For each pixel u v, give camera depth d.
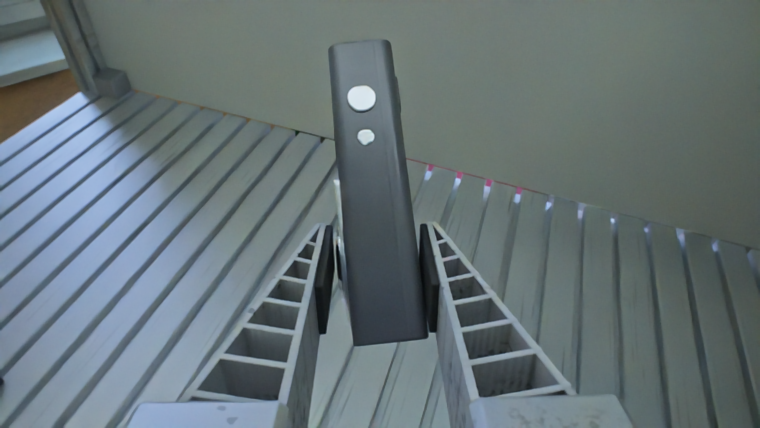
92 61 0.744
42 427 0.393
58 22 0.685
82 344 0.450
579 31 0.490
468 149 0.639
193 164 0.651
